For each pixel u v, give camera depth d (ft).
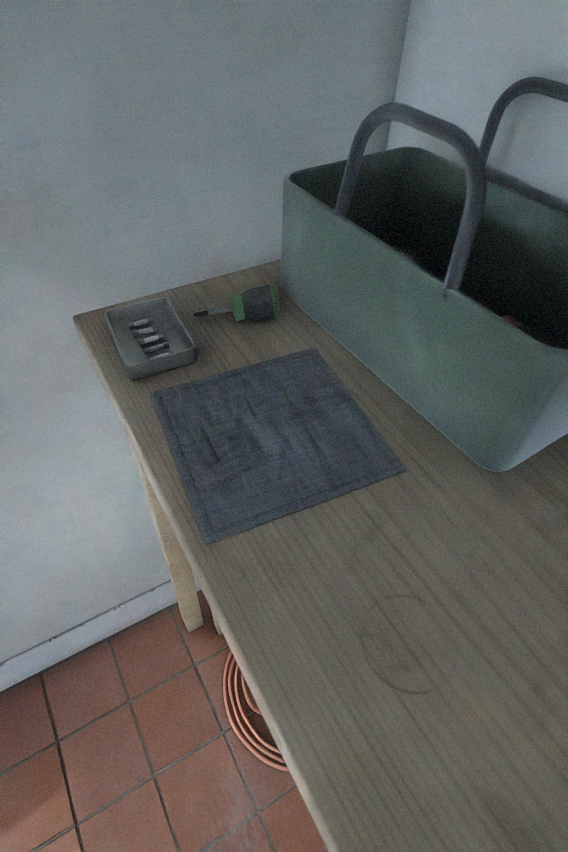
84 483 2.671
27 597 3.066
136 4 1.478
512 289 1.778
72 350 2.117
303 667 1.034
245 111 1.835
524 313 1.774
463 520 1.282
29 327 1.957
